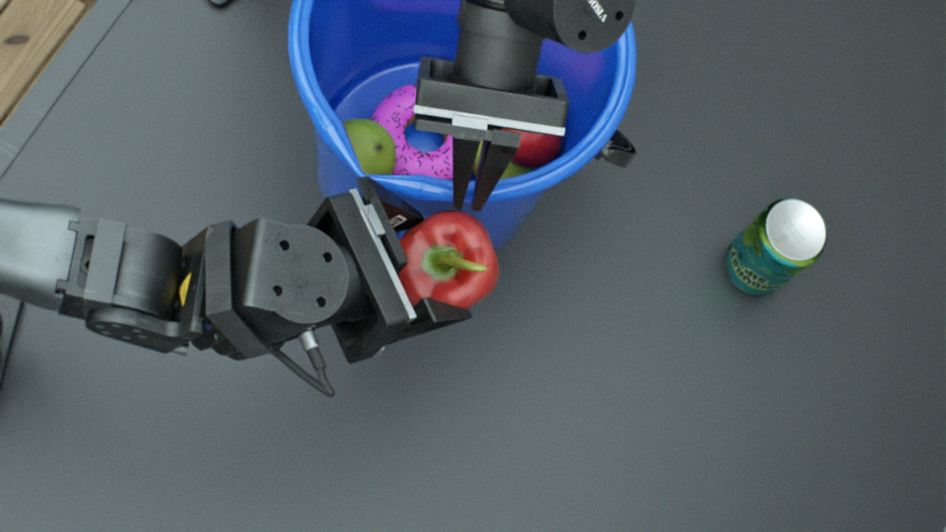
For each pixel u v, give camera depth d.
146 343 0.803
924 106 1.350
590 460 1.175
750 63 1.330
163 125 1.208
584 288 1.225
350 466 1.140
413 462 1.150
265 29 1.255
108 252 0.758
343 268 0.773
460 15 0.839
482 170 0.886
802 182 1.297
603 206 1.253
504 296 1.210
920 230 1.303
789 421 1.217
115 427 1.116
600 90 1.045
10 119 1.188
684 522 1.171
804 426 1.218
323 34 1.067
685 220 1.263
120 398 1.124
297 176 1.214
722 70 1.321
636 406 1.198
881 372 1.248
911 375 1.252
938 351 1.265
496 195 0.951
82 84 1.207
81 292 0.749
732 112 1.308
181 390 1.136
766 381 1.225
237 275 0.756
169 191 1.189
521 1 0.777
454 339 1.190
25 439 1.099
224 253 0.766
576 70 1.113
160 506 1.102
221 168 1.204
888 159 1.322
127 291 0.760
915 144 1.334
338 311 0.854
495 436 1.168
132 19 1.236
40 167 1.176
